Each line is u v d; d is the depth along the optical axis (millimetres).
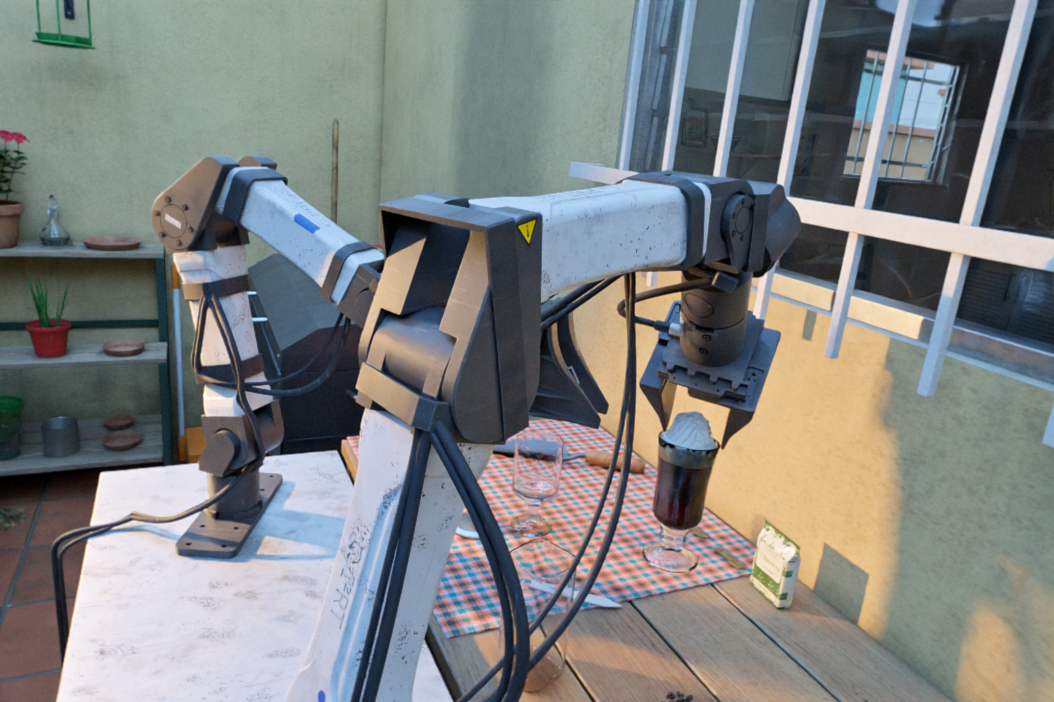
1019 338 769
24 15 2387
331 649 416
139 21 2518
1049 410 692
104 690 644
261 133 2776
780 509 1014
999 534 739
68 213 2596
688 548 1026
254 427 843
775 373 1013
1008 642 734
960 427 772
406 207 404
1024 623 719
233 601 775
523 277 386
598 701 736
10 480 2589
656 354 705
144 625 728
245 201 790
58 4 2196
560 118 1559
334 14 2760
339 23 2776
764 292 939
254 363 878
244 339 866
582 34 1462
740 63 971
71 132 2531
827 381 931
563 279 437
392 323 420
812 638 863
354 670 407
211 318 848
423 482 377
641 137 1342
